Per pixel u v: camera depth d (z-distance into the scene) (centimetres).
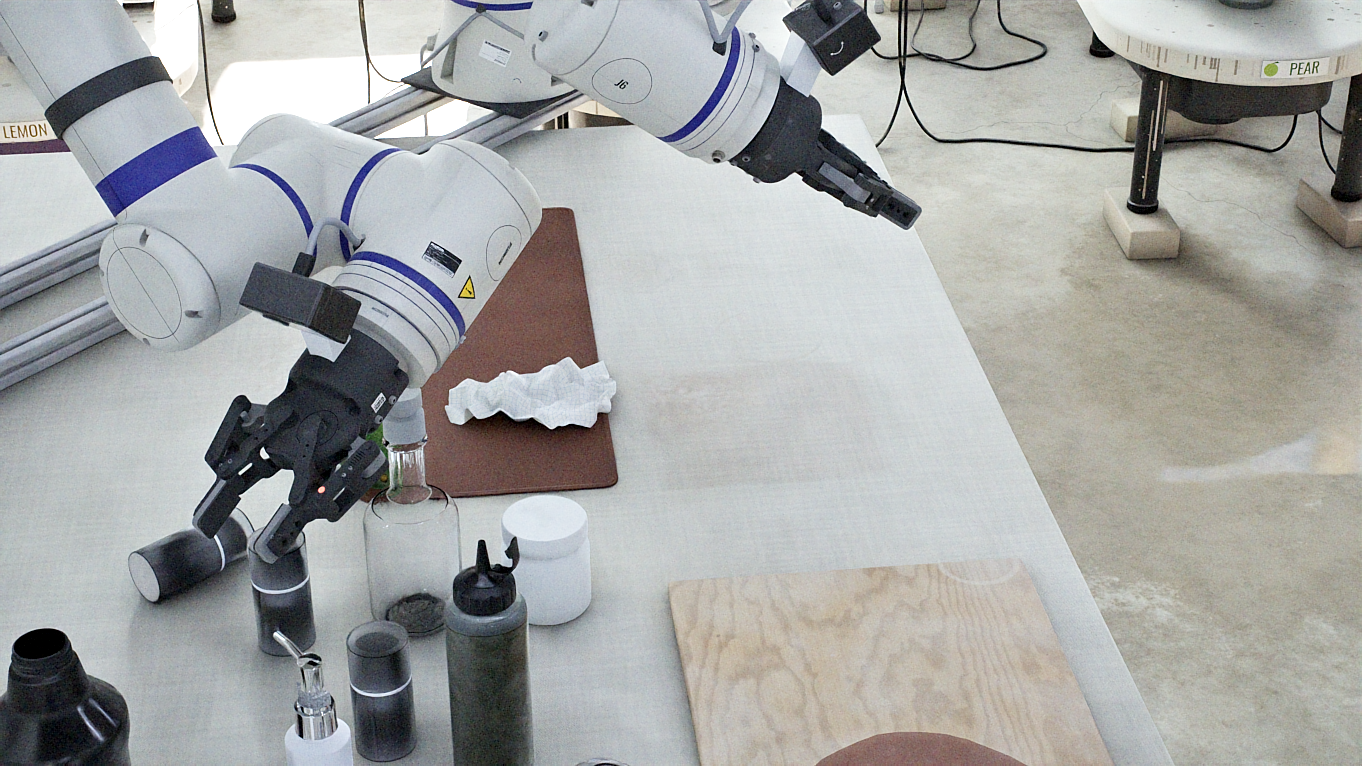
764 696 167.1
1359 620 311.8
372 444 150.8
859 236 240.0
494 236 159.3
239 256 154.2
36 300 228.0
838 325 222.0
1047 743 162.0
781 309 225.1
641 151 260.8
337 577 183.5
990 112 475.4
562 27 151.6
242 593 181.6
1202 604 315.3
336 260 163.8
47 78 153.5
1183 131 461.7
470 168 159.7
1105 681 170.4
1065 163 451.3
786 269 233.1
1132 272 407.7
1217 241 418.8
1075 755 160.8
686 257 235.8
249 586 182.4
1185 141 460.0
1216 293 400.0
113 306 156.1
